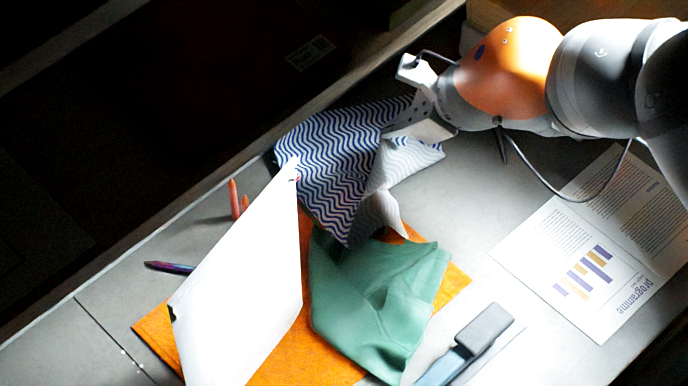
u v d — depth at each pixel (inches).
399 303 65.85
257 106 45.95
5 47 33.91
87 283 67.82
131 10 35.89
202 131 45.26
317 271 67.18
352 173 71.33
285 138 72.73
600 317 66.12
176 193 44.40
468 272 68.00
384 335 65.28
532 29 58.36
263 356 64.23
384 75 76.62
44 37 34.11
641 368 87.04
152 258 68.77
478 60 60.05
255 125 46.17
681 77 44.30
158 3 49.18
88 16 34.68
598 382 63.93
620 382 72.14
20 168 45.05
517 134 73.73
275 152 72.19
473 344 62.86
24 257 42.75
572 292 67.07
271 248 57.77
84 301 67.17
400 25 49.20
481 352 62.93
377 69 77.03
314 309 65.74
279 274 60.43
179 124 45.47
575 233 69.35
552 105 54.77
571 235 69.28
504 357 64.85
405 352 64.01
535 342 65.36
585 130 54.17
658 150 45.80
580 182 71.46
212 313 55.28
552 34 58.67
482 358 64.66
